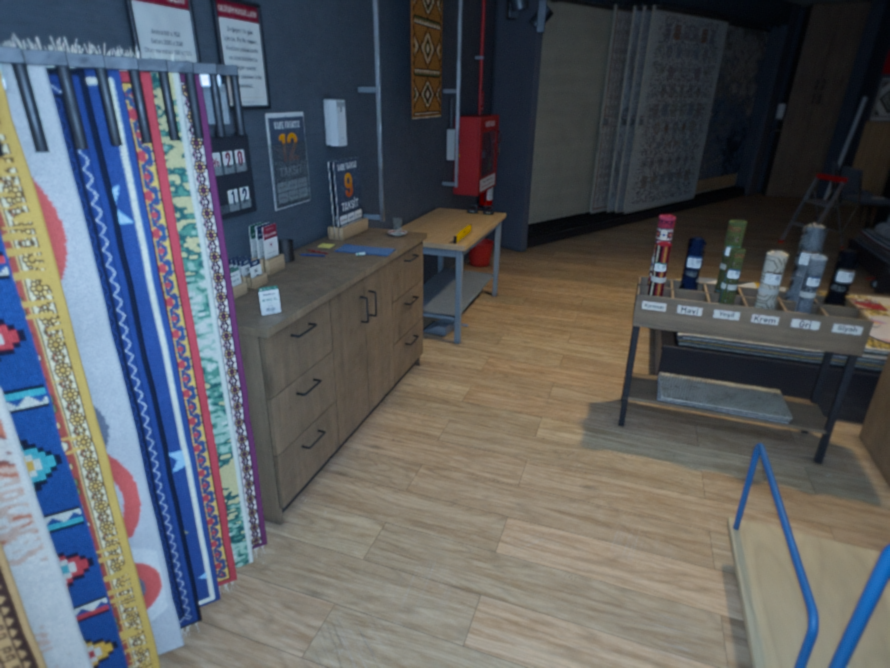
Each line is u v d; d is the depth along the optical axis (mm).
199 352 1507
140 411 1378
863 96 9132
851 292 5226
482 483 2608
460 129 5143
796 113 9530
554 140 7011
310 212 3078
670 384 3063
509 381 3534
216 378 1605
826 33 9030
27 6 1590
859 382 3071
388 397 3329
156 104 1307
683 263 6064
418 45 3761
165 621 1557
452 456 2798
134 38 1898
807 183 9840
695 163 8741
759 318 2624
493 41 5951
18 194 1033
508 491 2559
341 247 3012
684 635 1898
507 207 6395
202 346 1553
